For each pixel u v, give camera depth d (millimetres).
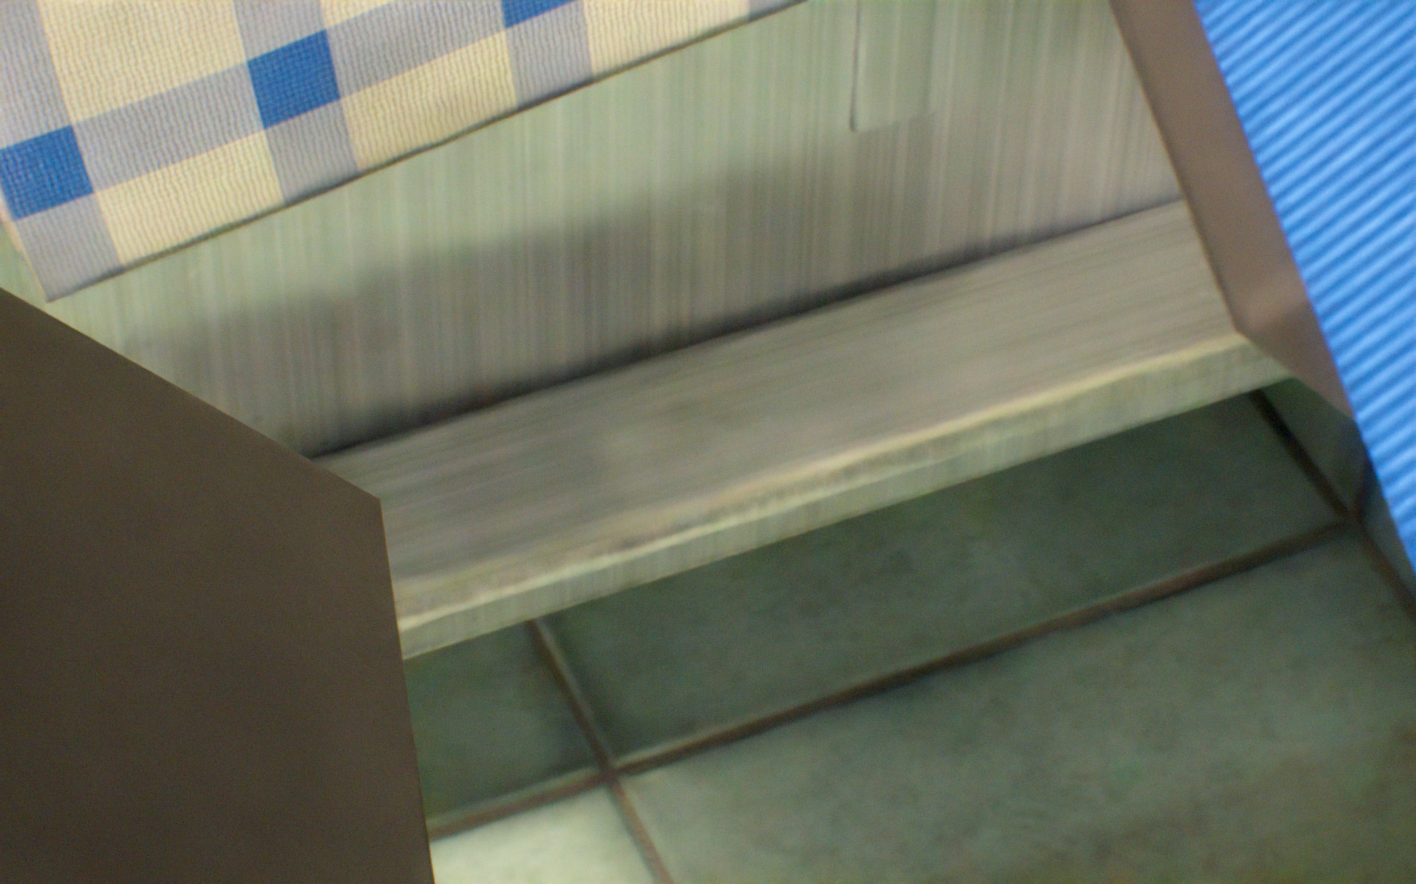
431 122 426
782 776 769
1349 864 754
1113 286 485
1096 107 479
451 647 791
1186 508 822
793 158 463
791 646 793
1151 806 764
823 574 807
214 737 91
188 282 435
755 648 793
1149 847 757
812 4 445
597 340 472
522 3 417
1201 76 61
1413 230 55
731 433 466
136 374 98
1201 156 60
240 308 441
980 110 471
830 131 462
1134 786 768
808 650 793
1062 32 467
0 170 401
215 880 88
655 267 466
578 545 453
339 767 94
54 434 94
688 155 454
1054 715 781
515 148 441
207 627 94
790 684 786
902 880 751
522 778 767
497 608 452
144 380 98
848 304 482
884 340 477
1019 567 810
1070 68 472
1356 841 758
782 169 463
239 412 454
